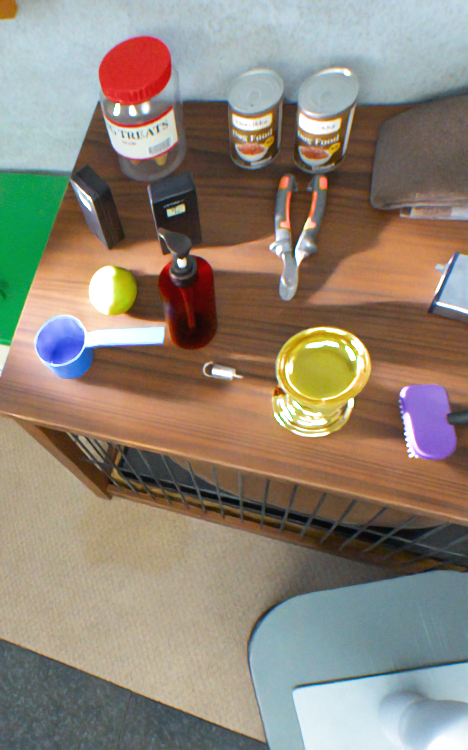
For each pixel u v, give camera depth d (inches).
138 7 33.44
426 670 38.88
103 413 34.05
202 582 56.46
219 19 32.65
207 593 56.07
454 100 30.96
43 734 57.08
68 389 35.14
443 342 29.50
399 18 30.42
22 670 59.27
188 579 56.91
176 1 32.45
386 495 28.53
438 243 30.82
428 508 27.83
